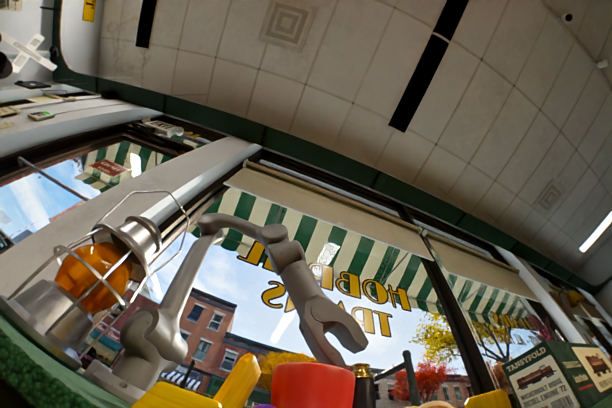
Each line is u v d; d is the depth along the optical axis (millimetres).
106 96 1585
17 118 745
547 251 2919
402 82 2041
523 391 219
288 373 185
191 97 2356
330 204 1586
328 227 2859
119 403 106
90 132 1201
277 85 2219
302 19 1802
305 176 2296
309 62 2055
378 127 2341
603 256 2539
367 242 2912
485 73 1806
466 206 2701
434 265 1430
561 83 1593
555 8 1163
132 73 2198
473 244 2452
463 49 1729
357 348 311
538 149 2093
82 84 1601
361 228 1442
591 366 194
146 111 1771
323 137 2484
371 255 2928
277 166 2271
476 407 246
